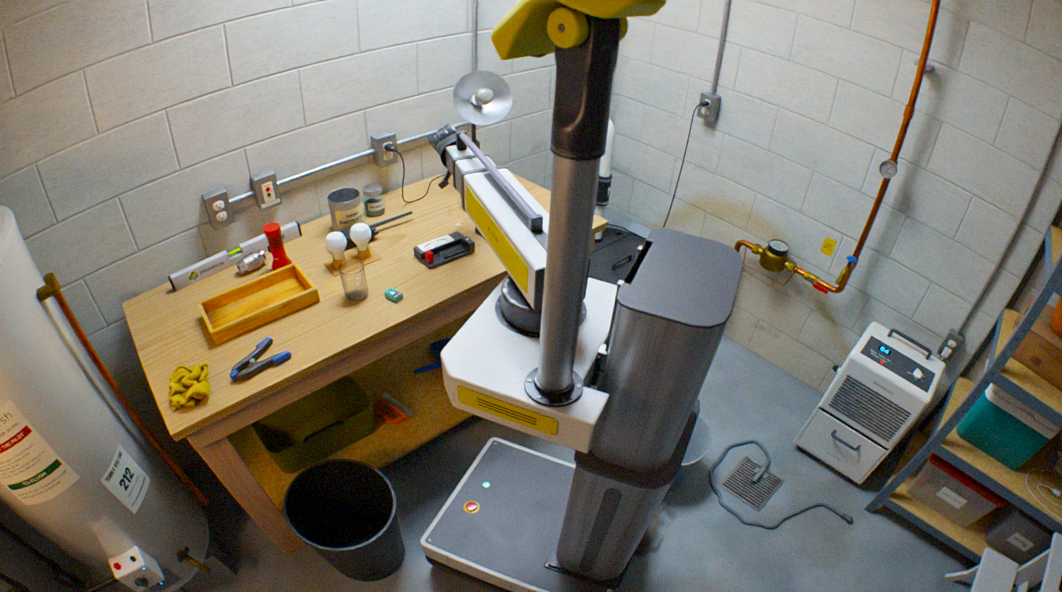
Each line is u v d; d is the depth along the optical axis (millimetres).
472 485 1662
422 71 1742
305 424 1877
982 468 1345
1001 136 1301
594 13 456
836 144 1808
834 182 1883
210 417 1085
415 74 1730
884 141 1656
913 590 1452
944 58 1342
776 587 1560
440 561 1515
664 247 909
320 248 1615
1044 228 1285
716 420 2204
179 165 1325
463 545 1482
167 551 1184
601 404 847
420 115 1838
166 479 1272
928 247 1682
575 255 677
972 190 1464
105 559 1002
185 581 1267
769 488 1915
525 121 2197
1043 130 1166
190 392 1074
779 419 2201
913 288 1790
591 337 969
